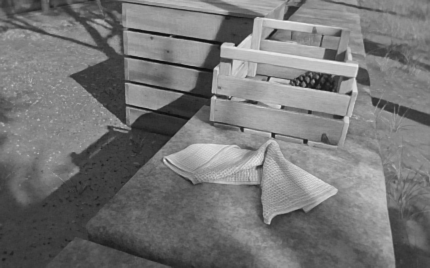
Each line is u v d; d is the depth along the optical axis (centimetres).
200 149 72.8
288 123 80.3
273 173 65.4
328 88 98.3
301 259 50.9
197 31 199.0
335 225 57.9
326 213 60.4
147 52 213.8
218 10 189.9
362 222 59.1
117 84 308.0
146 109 234.3
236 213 58.6
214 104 83.4
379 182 70.1
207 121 88.4
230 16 190.0
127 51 217.8
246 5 212.5
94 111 257.9
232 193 63.3
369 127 92.6
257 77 118.2
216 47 199.4
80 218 159.9
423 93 348.9
